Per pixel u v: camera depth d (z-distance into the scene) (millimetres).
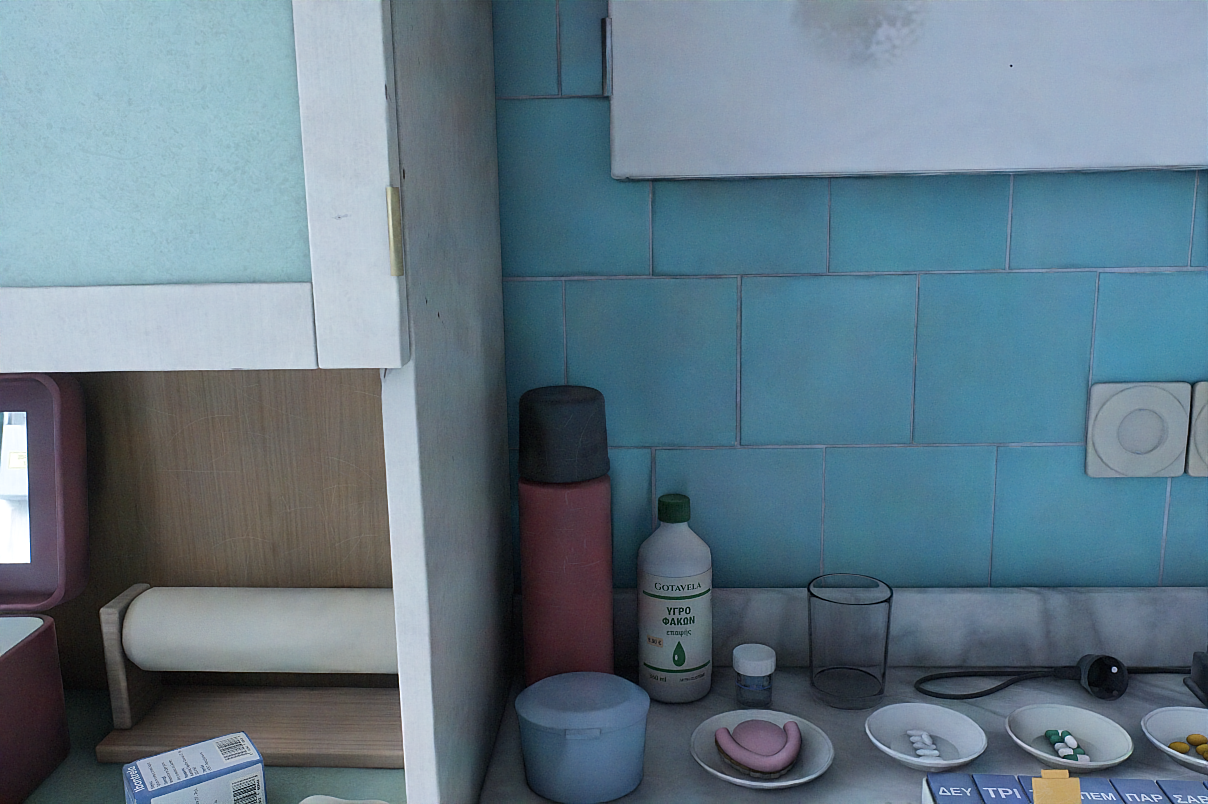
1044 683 872
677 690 844
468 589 698
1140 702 836
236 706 889
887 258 867
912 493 906
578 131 858
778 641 905
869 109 682
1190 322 866
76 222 527
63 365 535
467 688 690
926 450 898
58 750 823
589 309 887
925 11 668
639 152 694
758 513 916
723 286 878
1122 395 870
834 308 877
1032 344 875
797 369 889
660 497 845
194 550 928
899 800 708
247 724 858
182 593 849
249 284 523
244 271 528
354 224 514
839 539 917
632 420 904
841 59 677
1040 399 884
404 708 585
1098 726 773
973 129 681
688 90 685
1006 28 668
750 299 879
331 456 905
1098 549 908
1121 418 873
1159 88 671
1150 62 668
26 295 529
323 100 503
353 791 785
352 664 824
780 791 722
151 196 523
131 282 532
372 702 892
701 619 839
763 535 920
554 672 826
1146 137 677
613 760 704
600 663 835
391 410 551
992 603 889
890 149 686
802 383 891
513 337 895
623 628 909
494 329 828
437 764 592
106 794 787
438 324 607
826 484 908
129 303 527
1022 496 902
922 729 789
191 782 705
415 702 584
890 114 682
